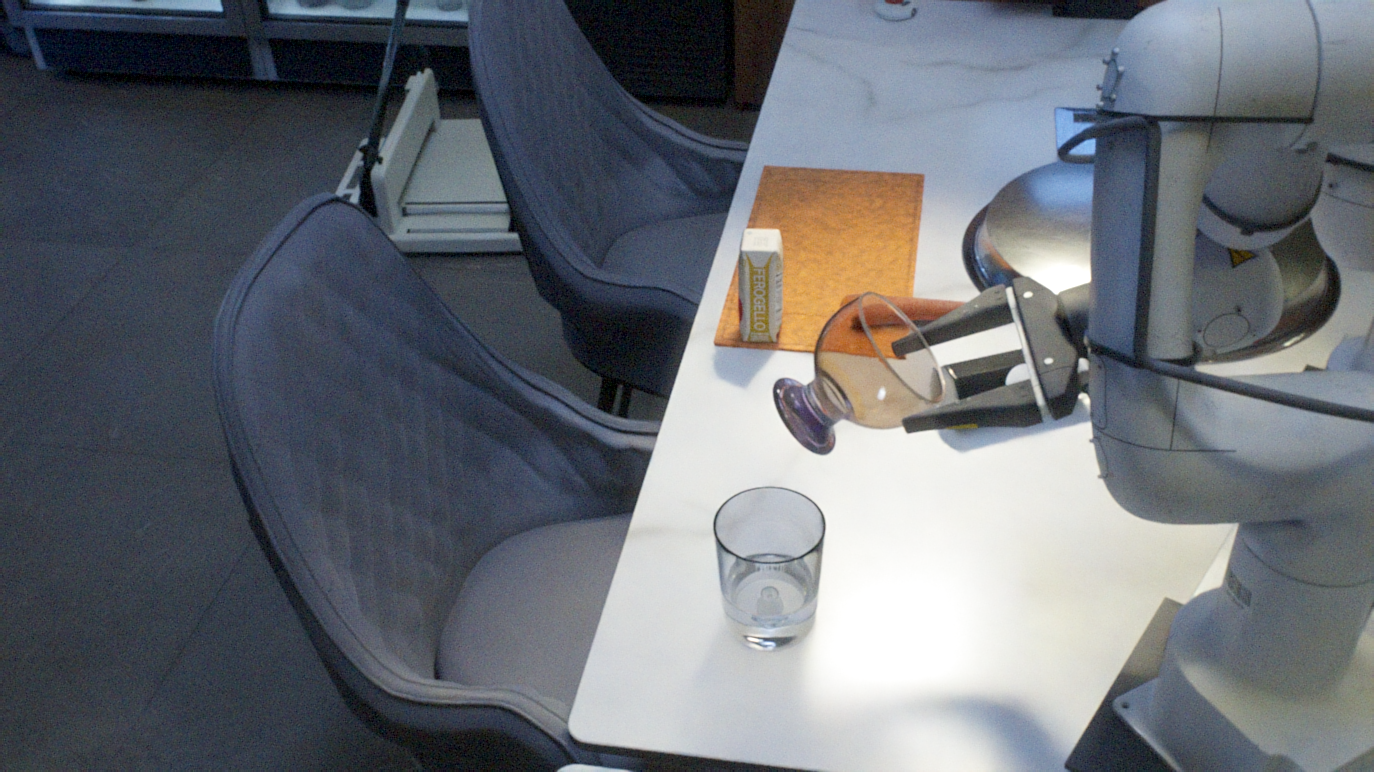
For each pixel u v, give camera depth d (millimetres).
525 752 1227
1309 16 660
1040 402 888
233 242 2978
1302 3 664
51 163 3304
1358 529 735
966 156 1638
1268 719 811
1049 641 1025
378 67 3471
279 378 1181
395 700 1202
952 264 1448
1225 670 833
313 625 1187
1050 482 1167
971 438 1217
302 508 1200
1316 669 800
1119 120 674
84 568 2180
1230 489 712
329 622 1188
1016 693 987
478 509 1526
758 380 1296
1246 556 789
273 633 2054
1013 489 1161
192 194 3158
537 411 1545
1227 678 832
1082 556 1095
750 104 3427
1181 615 878
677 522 1143
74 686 1985
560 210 1854
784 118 1735
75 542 2229
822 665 1014
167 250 2960
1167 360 690
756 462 1201
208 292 2820
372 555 1309
